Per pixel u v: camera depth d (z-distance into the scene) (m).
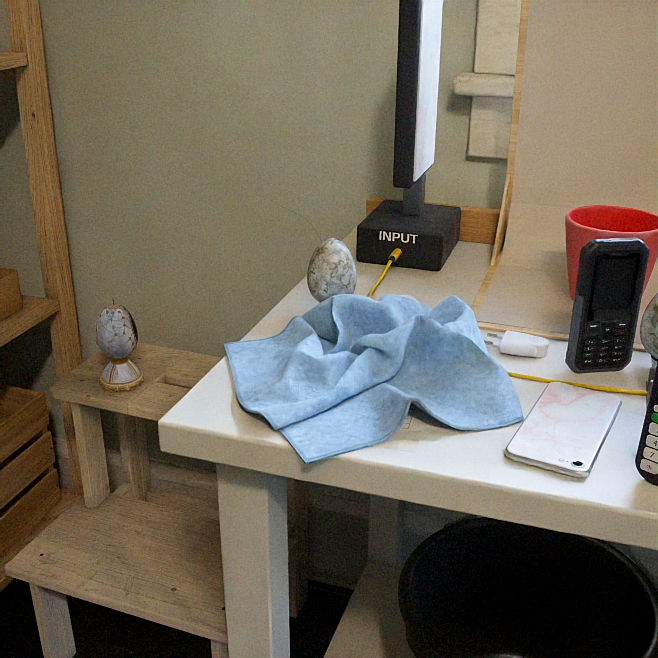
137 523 1.378
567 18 0.981
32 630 1.468
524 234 1.078
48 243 1.422
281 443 0.672
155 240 1.442
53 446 1.704
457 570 1.159
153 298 1.492
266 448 0.676
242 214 1.368
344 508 1.524
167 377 1.365
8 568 1.274
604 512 0.600
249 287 1.418
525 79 1.023
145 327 1.523
